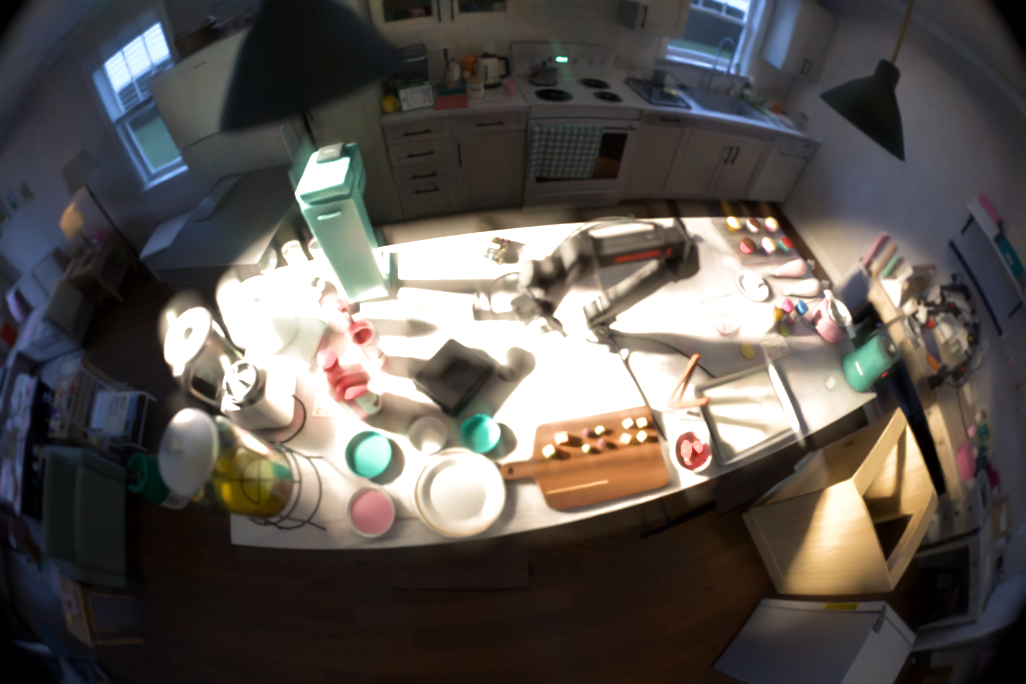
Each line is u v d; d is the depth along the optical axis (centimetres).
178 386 182.2
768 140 220.2
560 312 106.2
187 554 125.7
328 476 79.2
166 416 169.7
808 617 82.7
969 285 99.2
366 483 79.0
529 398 91.9
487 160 218.3
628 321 104.9
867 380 84.9
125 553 100.6
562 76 216.9
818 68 177.2
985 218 68.0
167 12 92.2
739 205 288.1
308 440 83.8
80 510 78.0
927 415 108.9
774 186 263.9
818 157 224.4
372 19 144.4
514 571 89.5
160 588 107.9
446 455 82.0
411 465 82.0
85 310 193.5
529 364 97.1
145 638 82.1
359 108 167.4
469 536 71.9
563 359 98.0
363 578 136.1
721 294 111.5
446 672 112.9
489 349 99.3
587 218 264.2
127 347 196.0
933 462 121.0
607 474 79.7
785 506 118.8
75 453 91.7
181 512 138.6
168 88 98.0
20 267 147.6
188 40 93.6
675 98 201.4
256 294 86.2
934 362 111.5
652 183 254.0
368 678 107.0
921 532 63.4
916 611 79.4
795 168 244.8
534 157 209.6
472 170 223.0
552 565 143.3
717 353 99.2
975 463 69.0
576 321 104.6
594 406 90.8
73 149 119.6
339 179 71.5
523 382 94.3
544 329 80.5
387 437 85.5
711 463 81.7
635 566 141.4
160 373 186.2
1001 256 59.6
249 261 110.1
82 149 117.3
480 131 198.3
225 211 128.1
